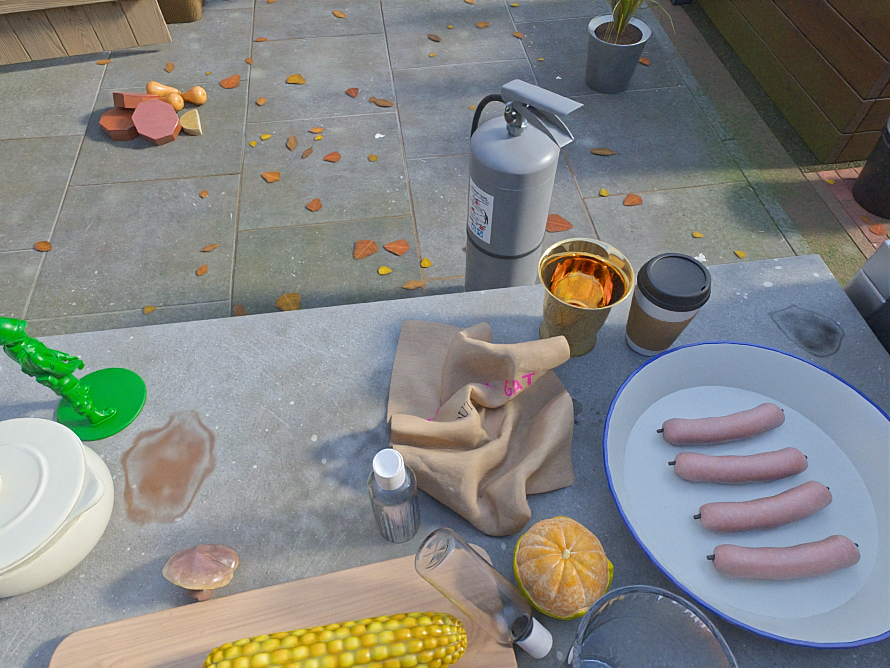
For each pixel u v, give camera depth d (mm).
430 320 662
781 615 484
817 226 2038
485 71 2590
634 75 2562
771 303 673
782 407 592
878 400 602
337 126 2373
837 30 2084
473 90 2510
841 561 487
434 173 2208
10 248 1993
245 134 2345
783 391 590
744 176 2187
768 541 517
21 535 445
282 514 537
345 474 558
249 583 504
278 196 2139
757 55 2504
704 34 2742
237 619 471
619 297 557
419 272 1927
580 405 599
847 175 2178
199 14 2825
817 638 442
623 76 2423
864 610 472
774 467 531
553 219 2059
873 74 1958
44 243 2001
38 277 1922
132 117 2254
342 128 2365
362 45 2714
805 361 573
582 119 2389
